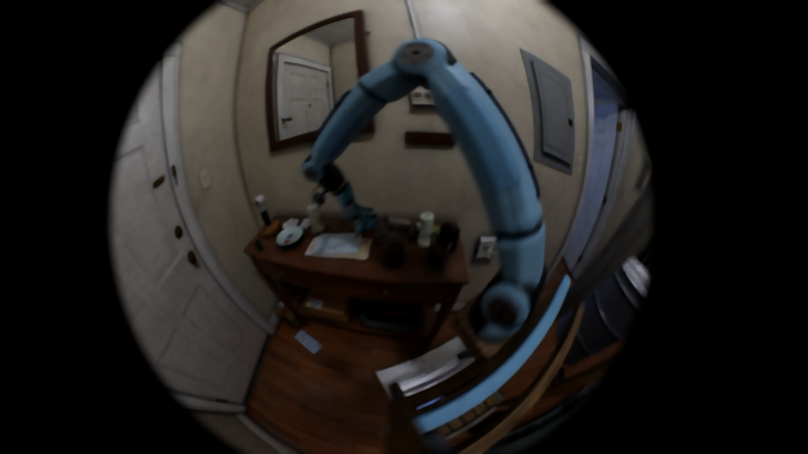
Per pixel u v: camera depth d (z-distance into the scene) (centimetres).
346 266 56.7
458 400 9.0
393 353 90.4
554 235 64.1
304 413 35.9
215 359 26.0
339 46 37.2
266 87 47.3
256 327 80.8
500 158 16.2
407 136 58.0
